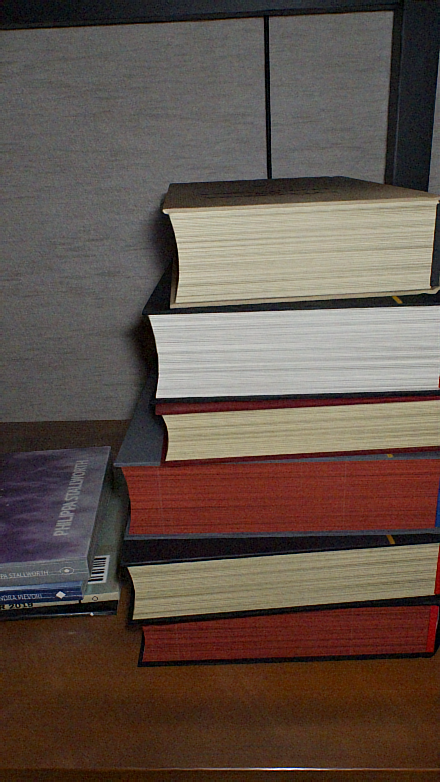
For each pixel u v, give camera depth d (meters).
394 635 0.420
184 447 0.371
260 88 0.703
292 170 0.736
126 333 0.821
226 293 0.351
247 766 0.356
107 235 0.772
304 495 0.388
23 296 0.806
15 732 0.383
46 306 0.810
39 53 0.697
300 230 0.340
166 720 0.387
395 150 0.641
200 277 0.346
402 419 0.370
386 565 0.396
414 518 0.392
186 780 0.359
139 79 0.704
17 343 0.831
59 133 0.728
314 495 0.387
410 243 0.348
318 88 0.701
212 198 0.379
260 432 0.369
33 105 0.717
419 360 0.357
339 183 0.460
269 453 0.375
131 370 0.841
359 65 0.691
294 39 0.683
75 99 0.714
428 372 0.360
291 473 0.382
